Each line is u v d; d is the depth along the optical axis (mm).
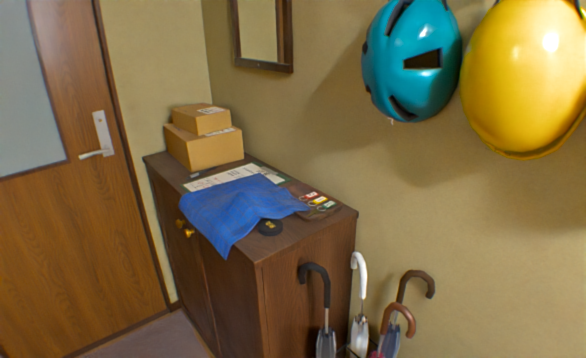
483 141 627
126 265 1593
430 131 722
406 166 800
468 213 708
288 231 879
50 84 1142
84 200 1367
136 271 1638
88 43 1174
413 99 628
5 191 1159
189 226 1133
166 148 1484
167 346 1604
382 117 812
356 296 1118
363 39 783
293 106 1074
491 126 511
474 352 797
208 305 1271
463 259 751
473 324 777
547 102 440
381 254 961
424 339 924
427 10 568
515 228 634
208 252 1070
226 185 1117
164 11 1272
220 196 1047
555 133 481
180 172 1233
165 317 1782
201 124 1222
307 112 1028
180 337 1654
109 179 1405
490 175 645
